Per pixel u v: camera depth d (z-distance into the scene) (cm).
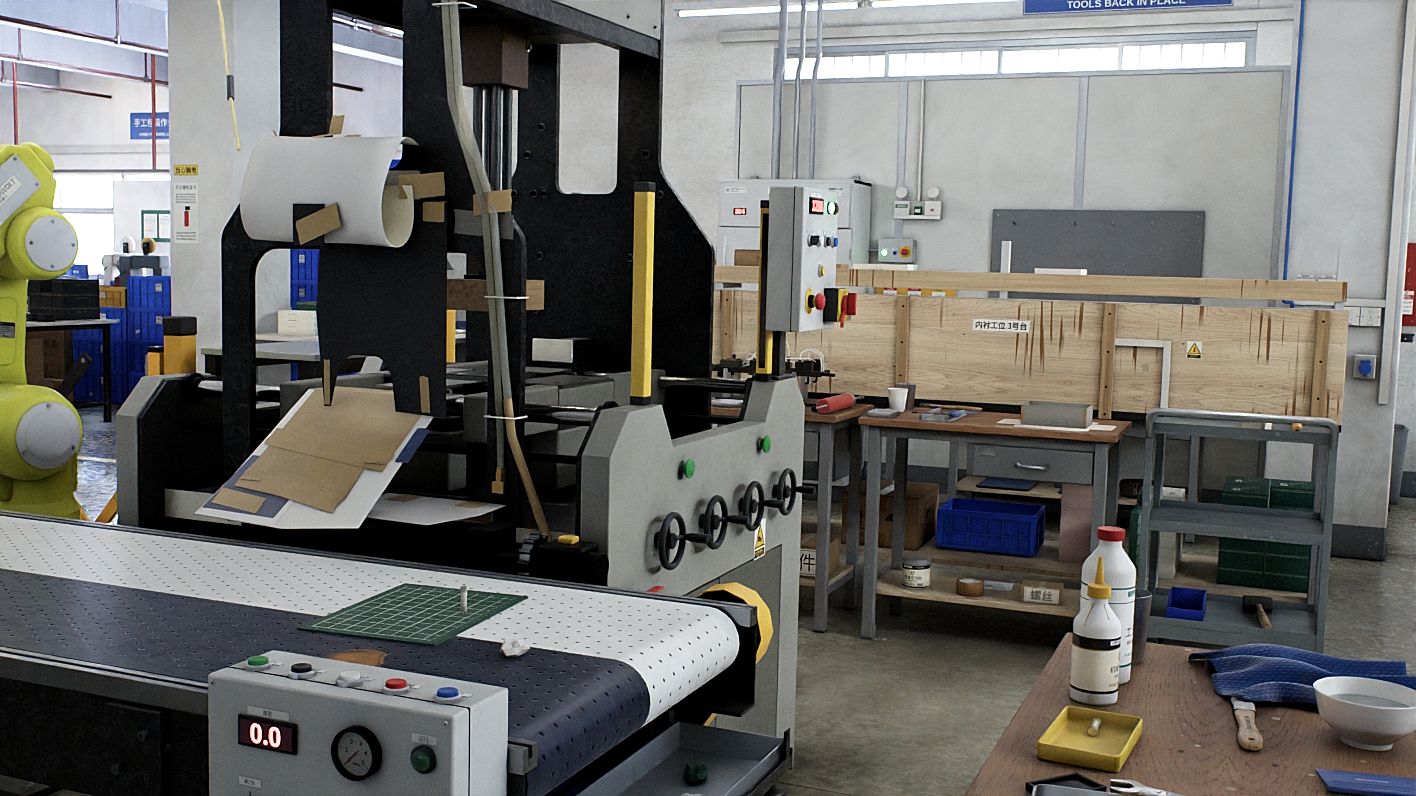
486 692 149.3
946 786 359.5
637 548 260.2
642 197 260.5
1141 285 509.1
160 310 1153.5
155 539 256.5
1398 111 640.4
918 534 568.2
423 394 267.9
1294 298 489.6
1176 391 506.8
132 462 290.8
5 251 337.4
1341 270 484.2
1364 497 658.9
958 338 536.2
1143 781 147.3
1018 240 762.0
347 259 272.3
